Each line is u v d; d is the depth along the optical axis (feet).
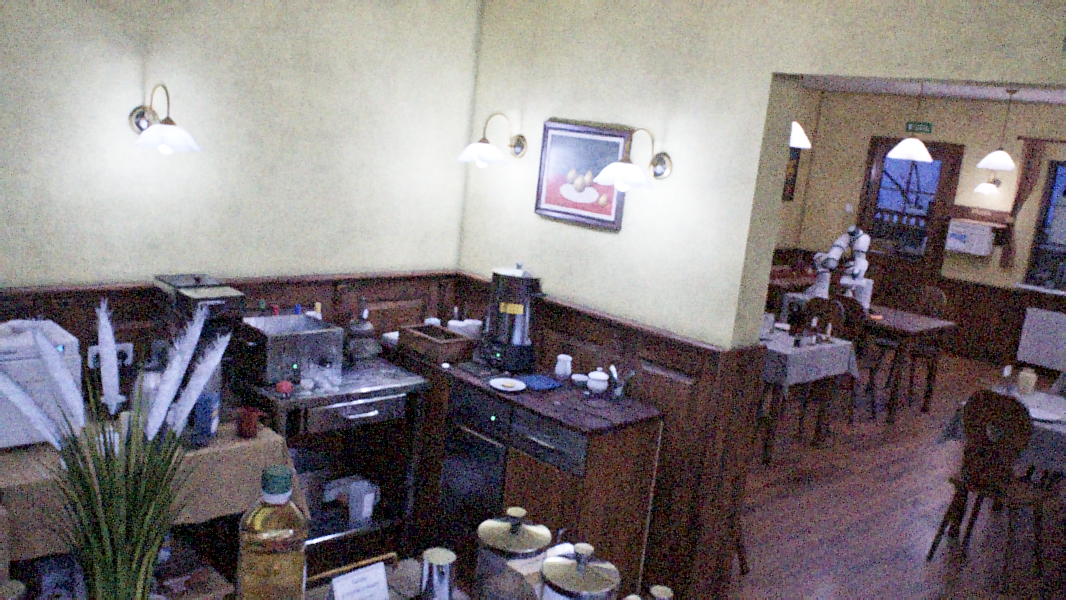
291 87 12.713
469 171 15.089
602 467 11.466
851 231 25.575
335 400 11.968
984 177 31.737
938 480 19.463
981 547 16.256
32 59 10.470
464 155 13.553
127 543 3.177
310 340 12.227
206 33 11.756
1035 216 30.642
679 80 11.949
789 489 18.033
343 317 13.983
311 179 13.226
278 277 13.051
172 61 11.540
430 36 14.105
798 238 37.001
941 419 24.146
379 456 14.362
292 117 12.818
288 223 13.123
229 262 12.632
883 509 17.526
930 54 9.617
